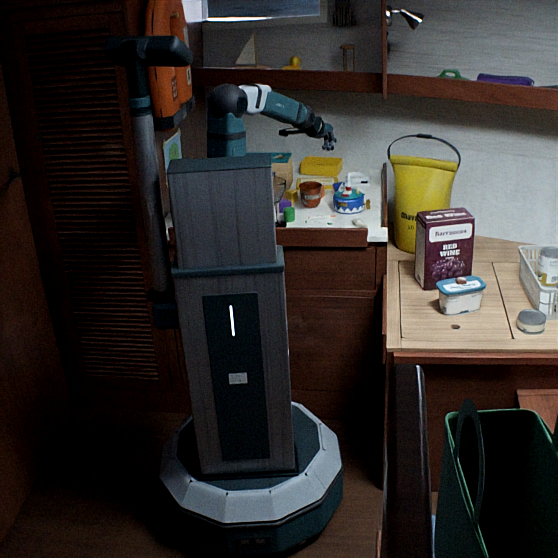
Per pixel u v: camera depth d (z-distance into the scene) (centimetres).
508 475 116.9
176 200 163.7
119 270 243.3
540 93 226.8
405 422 28.0
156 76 215.5
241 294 173.2
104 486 232.9
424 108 264.8
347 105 277.1
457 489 96.8
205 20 288.9
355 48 269.0
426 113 265.1
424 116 265.9
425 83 244.1
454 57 253.8
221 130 175.6
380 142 276.3
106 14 203.5
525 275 221.8
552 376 198.5
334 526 213.3
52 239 240.7
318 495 199.2
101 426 261.9
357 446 246.3
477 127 257.8
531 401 196.1
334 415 259.1
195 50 280.4
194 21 277.2
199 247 169.2
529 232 255.0
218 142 177.0
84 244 239.8
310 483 199.2
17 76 215.6
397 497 24.4
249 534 194.1
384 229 228.3
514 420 111.3
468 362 197.2
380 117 273.7
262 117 291.8
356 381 251.0
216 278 171.3
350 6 266.4
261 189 163.4
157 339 253.6
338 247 228.7
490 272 236.8
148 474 237.9
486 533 123.0
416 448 26.6
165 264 177.6
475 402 205.7
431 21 255.0
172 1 218.4
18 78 216.1
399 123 271.1
